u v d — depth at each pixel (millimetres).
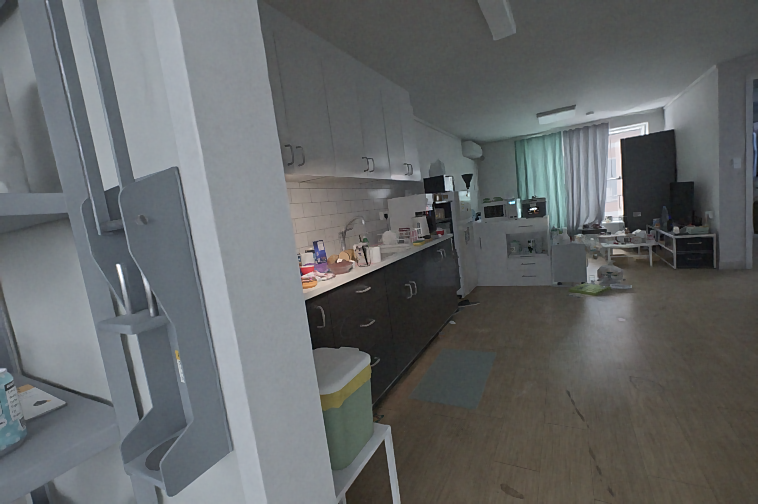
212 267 423
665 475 1329
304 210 2334
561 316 3126
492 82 3353
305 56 1939
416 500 1362
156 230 407
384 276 2105
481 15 2104
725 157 3761
